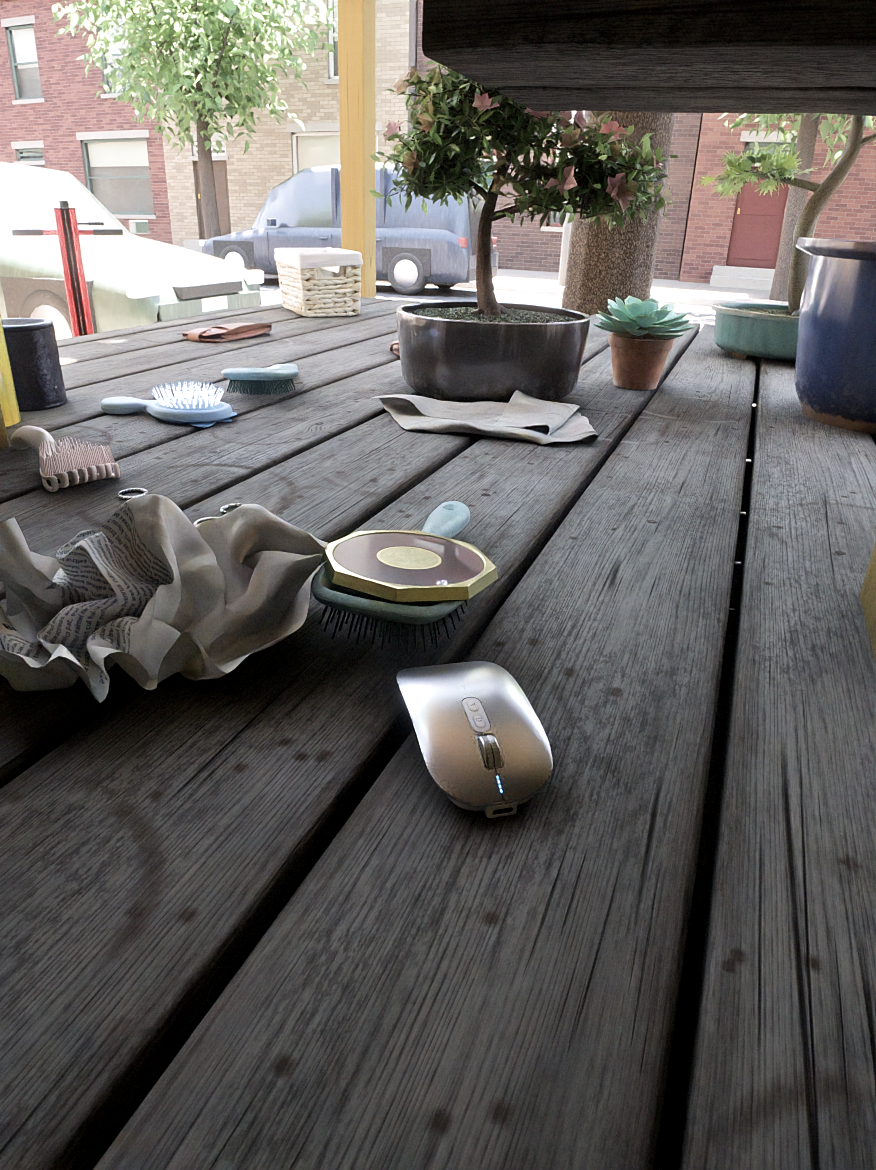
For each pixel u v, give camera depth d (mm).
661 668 423
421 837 302
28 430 716
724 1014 236
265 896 276
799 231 1342
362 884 280
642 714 383
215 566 421
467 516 567
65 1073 212
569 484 711
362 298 2207
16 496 647
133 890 273
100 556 394
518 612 478
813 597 510
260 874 283
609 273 2629
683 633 460
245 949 267
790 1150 200
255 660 417
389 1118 205
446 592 409
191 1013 240
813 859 297
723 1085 216
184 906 268
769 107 615
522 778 317
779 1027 232
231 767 336
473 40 464
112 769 332
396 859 292
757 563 559
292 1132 201
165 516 415
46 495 642
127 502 424
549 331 919
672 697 397
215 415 861
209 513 615
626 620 472
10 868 279
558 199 875
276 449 784
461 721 336
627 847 301
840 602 504
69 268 2370
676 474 750
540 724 342
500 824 310
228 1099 208
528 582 517
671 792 331
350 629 424
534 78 544
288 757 344
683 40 423
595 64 485
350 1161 195
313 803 318
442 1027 230
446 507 572
